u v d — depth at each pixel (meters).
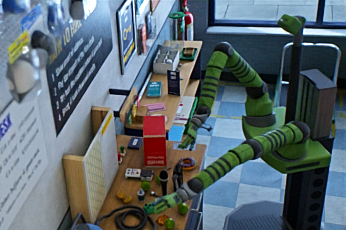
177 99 4.152
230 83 5.693
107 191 3.298
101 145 3.109
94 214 3.102
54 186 2.858
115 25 3.581
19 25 2.290
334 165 4.423
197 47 4.791
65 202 3.027
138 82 4.255
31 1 2.373
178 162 3.401
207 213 4.207
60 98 2.815
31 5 2.377
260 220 3.717
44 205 2.758
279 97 4.755
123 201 3.199
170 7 5.088
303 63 5.323
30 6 2.369
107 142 3.210
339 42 5.083
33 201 2.630
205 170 2.585
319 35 5.093
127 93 3.527
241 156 2.608
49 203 2.816
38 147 2.597
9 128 2.306
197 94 5.154
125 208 3.134
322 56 5.214
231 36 5.470
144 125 3.404
